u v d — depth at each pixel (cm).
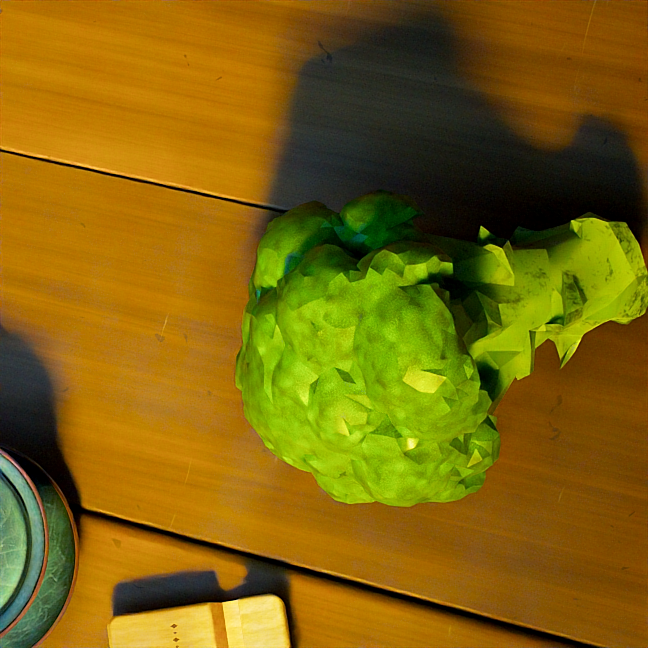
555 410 79.0
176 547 81.3
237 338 82.7
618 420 78.3
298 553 80.0
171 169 85.0
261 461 81.3
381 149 83.1
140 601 81.1
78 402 83.6
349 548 79.6
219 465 81.6
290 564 80.5
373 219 70.8
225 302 83.1
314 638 79.1
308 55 84.8
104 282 84.6
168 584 81.0
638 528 77.2
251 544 80.6
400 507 79.5
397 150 82.9
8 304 85.4
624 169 80.5
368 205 71.2
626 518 77.4
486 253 73.3
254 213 83.7
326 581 79.7
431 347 66.4
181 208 84.5
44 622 80.3
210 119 85.1
